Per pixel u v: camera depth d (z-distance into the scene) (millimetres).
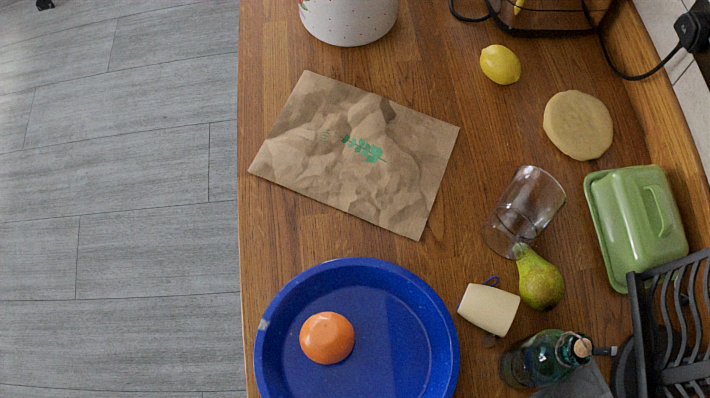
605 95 733
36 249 1594
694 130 579
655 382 477
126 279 1555
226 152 1723
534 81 742
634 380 538
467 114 719
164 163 1712
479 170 685
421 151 695
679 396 524
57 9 2041
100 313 1511
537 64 754
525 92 734
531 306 581
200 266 1572
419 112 719
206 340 1482
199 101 1805
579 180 678
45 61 1919
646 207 582
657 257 559
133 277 1558
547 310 576
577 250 639
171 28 1949
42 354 1451
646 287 599
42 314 1504
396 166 679
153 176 1694
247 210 668
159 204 1654
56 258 1581
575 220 655
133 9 2004
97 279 1554
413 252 643
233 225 1623
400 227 652
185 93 1821
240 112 725
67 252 1590
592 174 663
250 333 607
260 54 765
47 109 1819
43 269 1566
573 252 638
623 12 701
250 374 587
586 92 735
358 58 758
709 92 525
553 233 649
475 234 651
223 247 1595
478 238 649
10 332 1476
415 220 655
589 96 703
